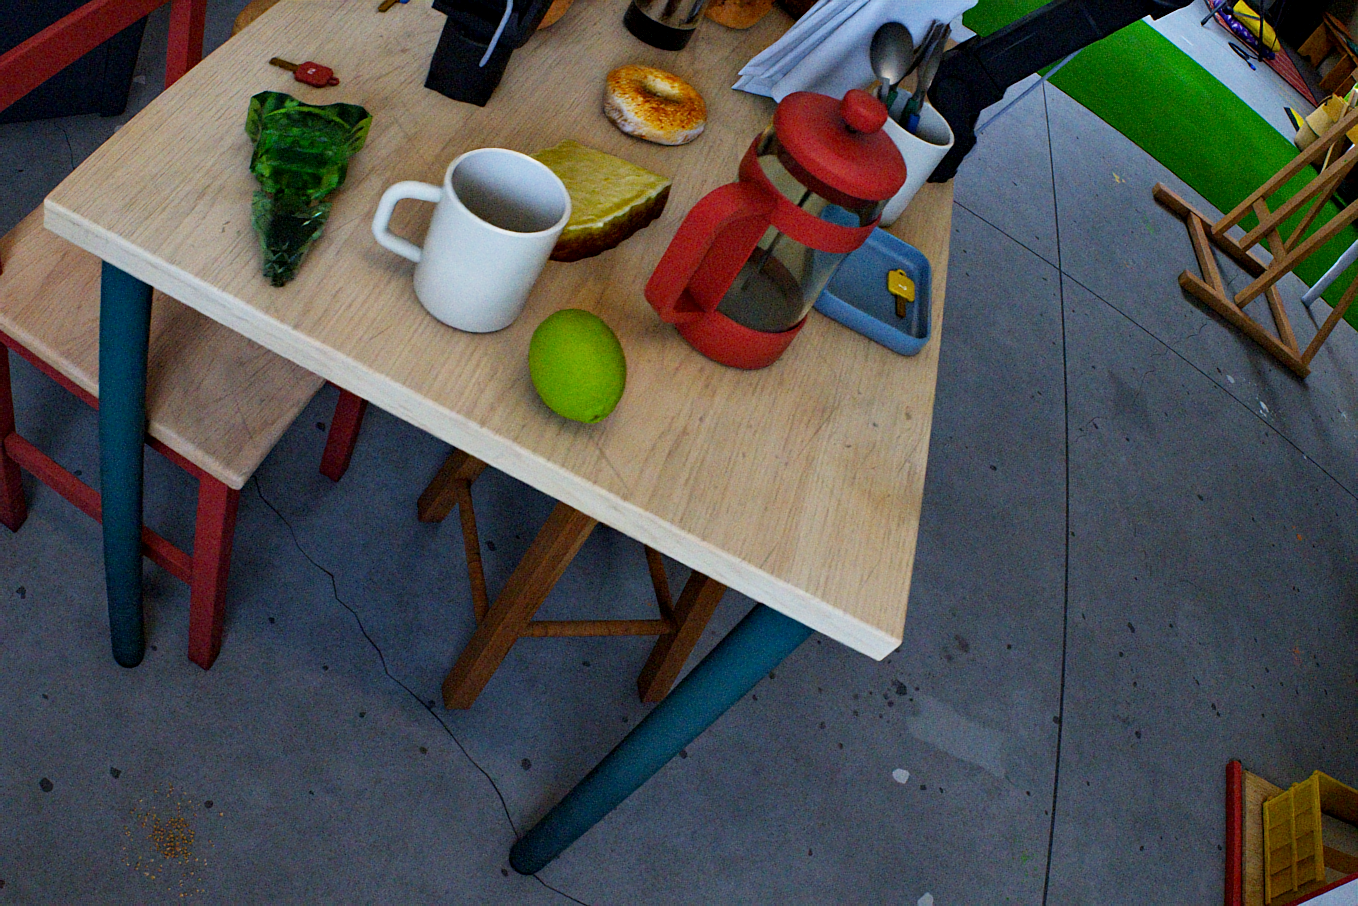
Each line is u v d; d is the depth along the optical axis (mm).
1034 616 1886
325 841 1174
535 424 675
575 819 1089
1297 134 5165
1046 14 905
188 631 1242
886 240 937
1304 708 2125
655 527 678
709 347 763
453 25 783
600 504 676
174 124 691
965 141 1013
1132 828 1698
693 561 692
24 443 1063
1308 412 3011
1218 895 1693
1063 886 1569
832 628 705
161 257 624
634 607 1546
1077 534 2075
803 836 1443
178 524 1314
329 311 657
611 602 1535
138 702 1162
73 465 1285
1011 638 1829
